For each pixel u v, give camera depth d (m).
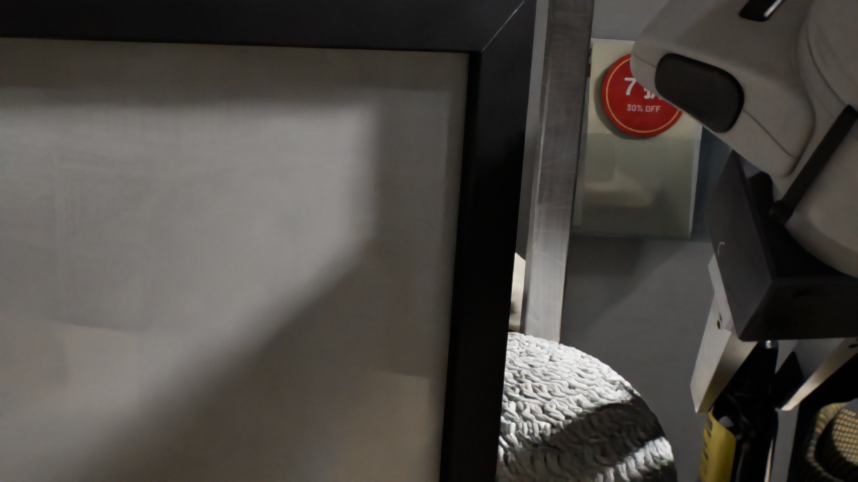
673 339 1.146
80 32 0.195
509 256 0.285
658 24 0.308
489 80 0.265
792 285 0.311
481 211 0.274
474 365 0.286
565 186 0.532
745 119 0.293
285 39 0.224
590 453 0.373
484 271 0.280
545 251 0.541
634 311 1.139
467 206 0.271
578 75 0.518
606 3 1.055
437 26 0.250
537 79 1.076
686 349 1.149
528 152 1.095
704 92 0.301
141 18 0.202
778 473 1.171
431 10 0.247
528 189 1.105
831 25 0.259
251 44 0.219
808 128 0.271
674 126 1.063
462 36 0.255
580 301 1.136
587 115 1.074
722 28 0.298
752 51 0.287
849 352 0.395
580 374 0.411
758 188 0.331
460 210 0.273
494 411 0.296
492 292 0.284
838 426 0.393
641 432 0.397
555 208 0.535
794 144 0.278
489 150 0.270
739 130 0.298
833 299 0.320
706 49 0.293
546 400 0.387
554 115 0.523
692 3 0.311
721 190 0.354
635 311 1.139
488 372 0.290
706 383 0.422
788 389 0.435
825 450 0.385
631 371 1.156
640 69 0.315
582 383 0.406
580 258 1.124
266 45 0.221
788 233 0.320
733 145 0.303
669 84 0.309
